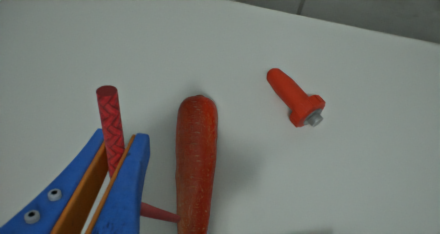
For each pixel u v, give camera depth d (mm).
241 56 405
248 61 403
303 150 376
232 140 379
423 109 388
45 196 86
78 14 419
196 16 418
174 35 412
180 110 355
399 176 369
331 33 412
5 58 404
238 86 395
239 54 406
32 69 400
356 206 361
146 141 107
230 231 354
